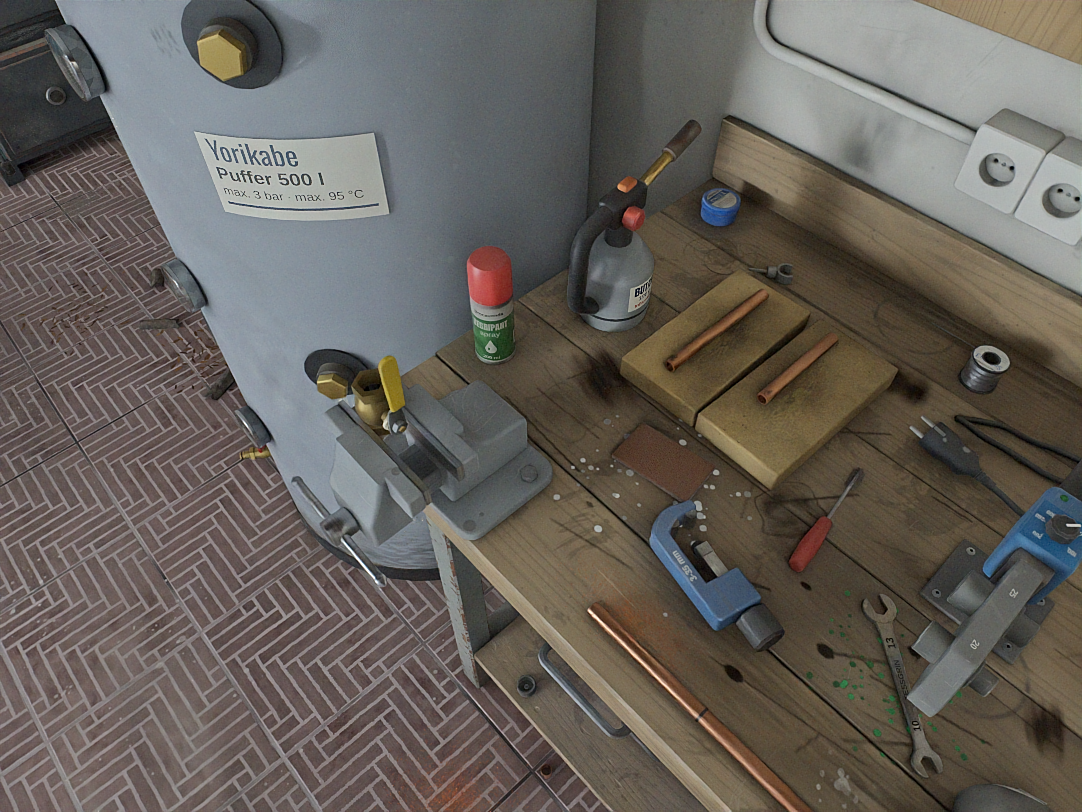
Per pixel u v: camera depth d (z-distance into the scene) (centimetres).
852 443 88.7
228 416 203.9
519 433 83.4
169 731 154.1
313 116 82.4
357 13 75.1
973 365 91.6
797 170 107.7
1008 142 81.7
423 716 155.6
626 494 84.8
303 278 100.8
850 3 91.5
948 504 83.5
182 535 181.9
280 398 125.7
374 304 104.5
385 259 98.9
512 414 82.9
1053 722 69.0
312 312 105.7
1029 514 65.0
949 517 82.5
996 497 83.9
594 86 132.5
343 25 75.5
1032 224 84.5
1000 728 68.9
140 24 77.0
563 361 97.0
